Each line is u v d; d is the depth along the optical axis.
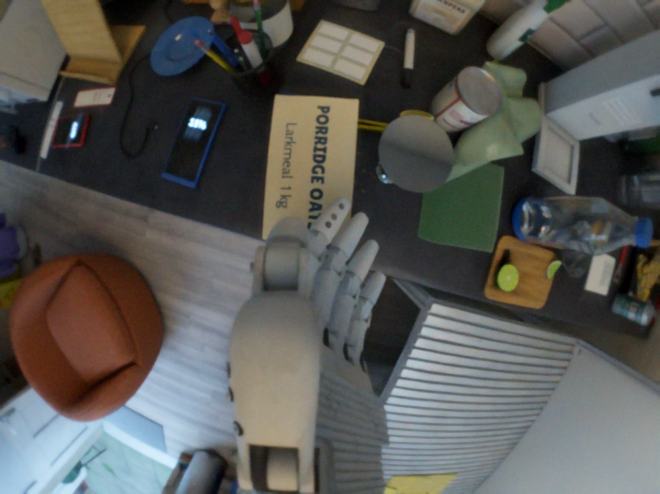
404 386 0.598
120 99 0.368
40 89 0.295
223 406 1.468
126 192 0.396
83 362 0.911
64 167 0.380
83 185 0.389
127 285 1.124
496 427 0.643
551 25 0.274
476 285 0.433
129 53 0.345
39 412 0.755
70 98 0.355
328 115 0.191
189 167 0.385
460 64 0.376
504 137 0.330
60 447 0.852
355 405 0.099
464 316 0.576
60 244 1.292
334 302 0.157
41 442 0.668
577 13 0.199
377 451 0.093
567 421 0.510
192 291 1.355
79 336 0.883
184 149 0.381
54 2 0.148
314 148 0.194
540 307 0.435
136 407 1.483
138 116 0.376
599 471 0.273
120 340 0.934
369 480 0.076
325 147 0.194
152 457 1.573
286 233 0.077
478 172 0.398
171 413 1.483
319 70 0.377
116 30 0.327
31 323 0.813
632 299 0.382
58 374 0.877
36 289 0.760
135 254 1.319
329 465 0.068
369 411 0.107
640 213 0.424
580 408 0.485
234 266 1.340
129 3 0.325
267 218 0.201
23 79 0.226
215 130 0.381
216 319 1.379
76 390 0.908
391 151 0.263
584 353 0.571
